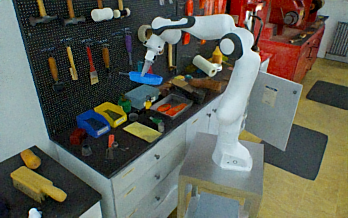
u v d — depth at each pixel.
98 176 1.220
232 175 1.335
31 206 0.969
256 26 3.306
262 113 2.501
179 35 1.361
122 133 1.400
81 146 1.291
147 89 1.723
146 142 1.335
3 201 0.985
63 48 1.248
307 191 2.176
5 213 0.924
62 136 1.360
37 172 1.125
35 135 1.297
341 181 2.290
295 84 2.157
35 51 1.143
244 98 1.197
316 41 4.004
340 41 5.096
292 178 2.305
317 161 2.507
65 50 1.260
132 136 1.378
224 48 1.086
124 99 1.576
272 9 3.410
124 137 1.368
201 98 1.682
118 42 1.525
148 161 1.357
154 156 1.387
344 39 4.925
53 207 0.968
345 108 3.473
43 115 1.289
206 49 2.445
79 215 0.962
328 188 2.211
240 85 1.163
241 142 1.587
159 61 1.904
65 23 1.179
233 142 1.338
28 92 1.202
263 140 2.788
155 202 1.564
